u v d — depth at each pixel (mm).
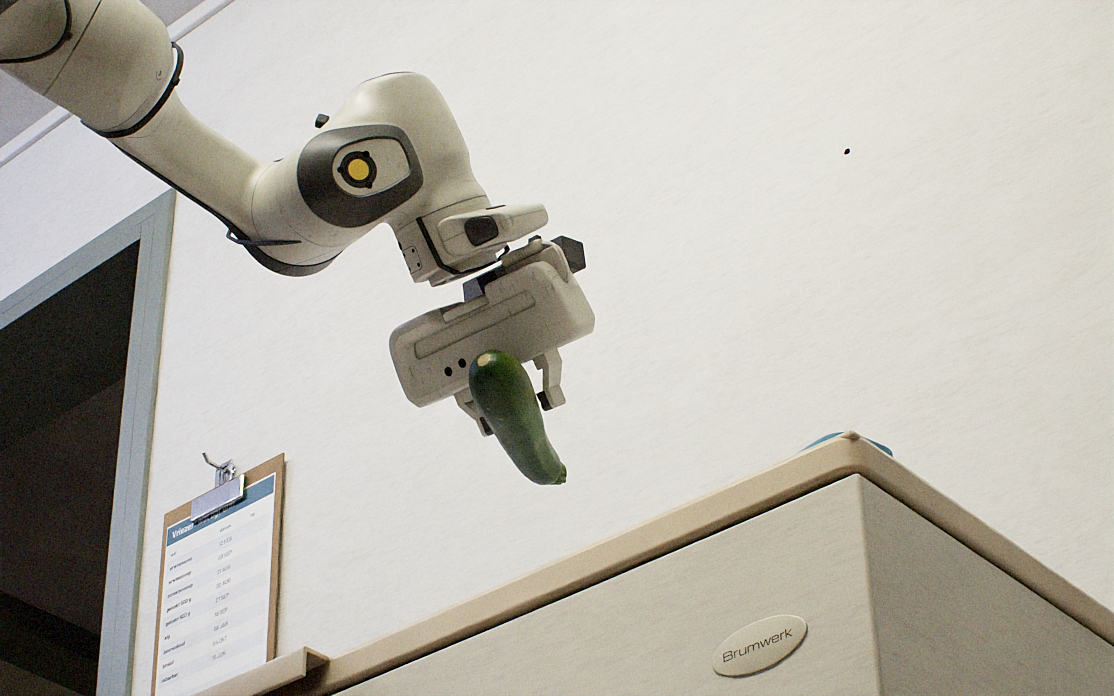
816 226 2322
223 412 2923
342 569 2615
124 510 2966
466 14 2932
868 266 2247
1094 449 1961
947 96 2270
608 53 2687
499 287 1915
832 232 2302
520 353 1916
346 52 3095
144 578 2888
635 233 2513
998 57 2243
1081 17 2187
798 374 2250
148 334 3113
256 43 3279
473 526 2489
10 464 4440
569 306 1884
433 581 2496
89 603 4463
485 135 2786
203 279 3097
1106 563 1901
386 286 2793
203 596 2759
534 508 2434
